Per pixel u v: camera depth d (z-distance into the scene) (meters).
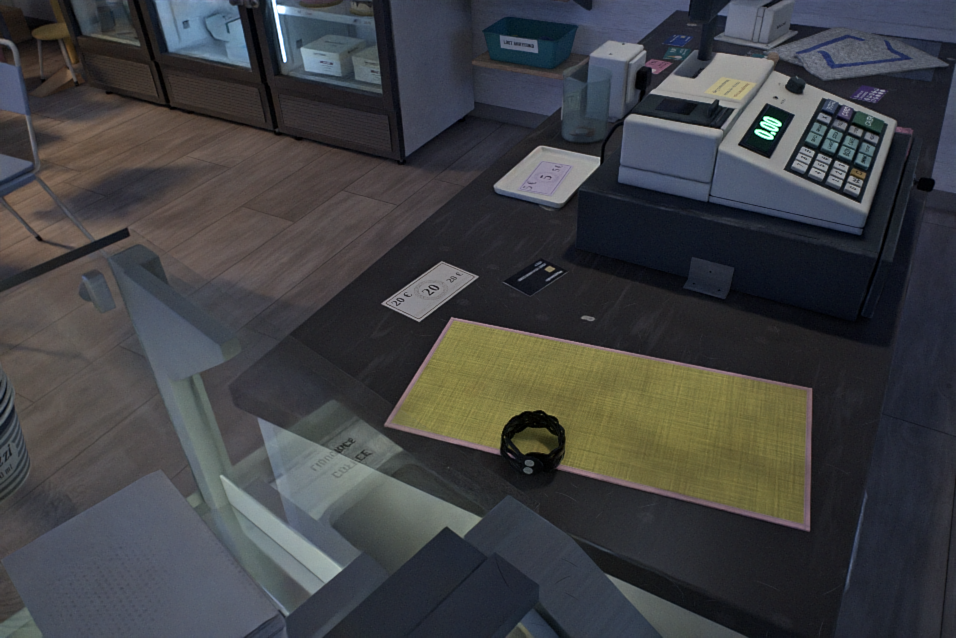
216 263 2.862
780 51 1.835
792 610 0.681
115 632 0.349
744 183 1.014
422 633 0.396
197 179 3.423
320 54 3.459
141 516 0.400
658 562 0.725
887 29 2.766
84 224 3.128
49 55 4.887
